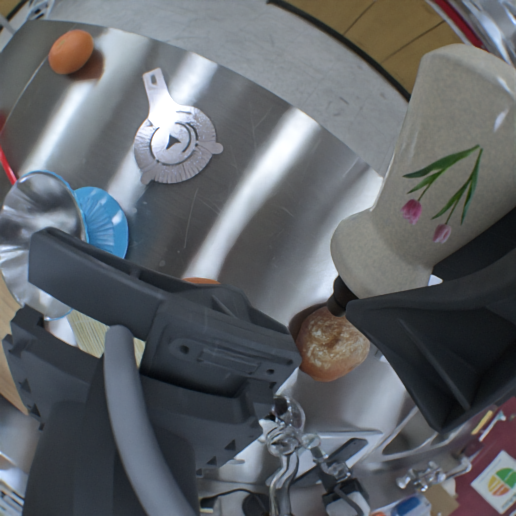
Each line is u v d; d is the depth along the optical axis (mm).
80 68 154
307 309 282
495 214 55
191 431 54
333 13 784
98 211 185
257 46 959
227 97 214
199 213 234
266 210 249
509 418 1384
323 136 247
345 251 110
